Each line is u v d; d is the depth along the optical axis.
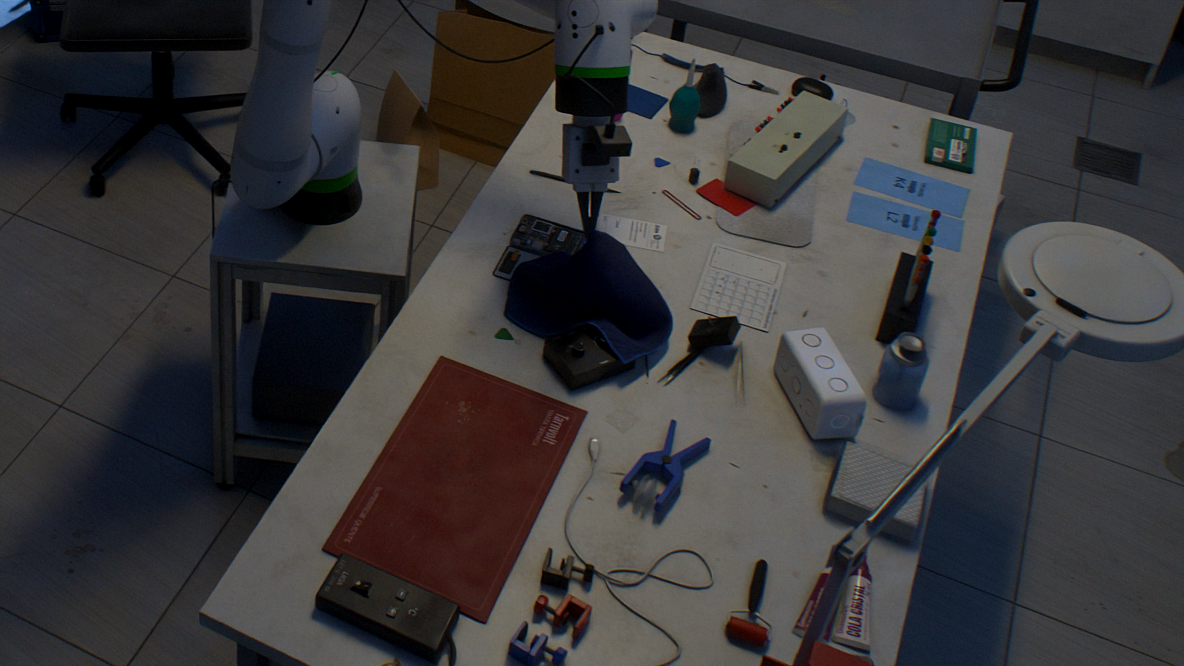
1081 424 3.114
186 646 2.681
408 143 3.647
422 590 1.806
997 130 2.606
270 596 1.829
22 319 3.357
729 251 2.343
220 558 2.836
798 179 2.488
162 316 3.366
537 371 2.136
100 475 2.997
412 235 2.954
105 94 4.064
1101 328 1.535
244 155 2.441
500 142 3.772
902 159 2.539
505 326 2.210
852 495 1.918
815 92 2.656
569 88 2.072
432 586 1.837
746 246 2.356
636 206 2.435
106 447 3.056
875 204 2.440
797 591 1.837
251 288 3.110
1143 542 2.872
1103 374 3.230
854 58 2.742
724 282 2.285
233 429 2.865
